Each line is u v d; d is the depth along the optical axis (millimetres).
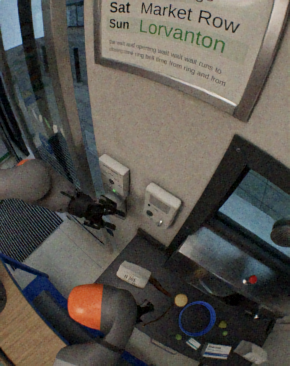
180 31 216
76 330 1035
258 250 551
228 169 343
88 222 571
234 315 673
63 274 1516
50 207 470
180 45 234
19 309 622
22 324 576
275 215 2092
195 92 274
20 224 1747
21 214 1821
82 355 231
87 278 1529
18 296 664
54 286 1340
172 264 713
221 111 281
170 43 240
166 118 366
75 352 235
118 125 477
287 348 466
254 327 618
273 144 252
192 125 338
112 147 566
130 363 962
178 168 443
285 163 255
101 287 393
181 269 690
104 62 338
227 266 546
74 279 1504
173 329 640
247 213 677
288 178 261
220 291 729
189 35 213
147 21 229
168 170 472
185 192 486
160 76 291
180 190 494
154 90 336
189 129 349
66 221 1856
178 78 278
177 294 742
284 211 2139
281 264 515
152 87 334
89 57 367
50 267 1535
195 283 770
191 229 581
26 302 657
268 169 281
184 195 497
